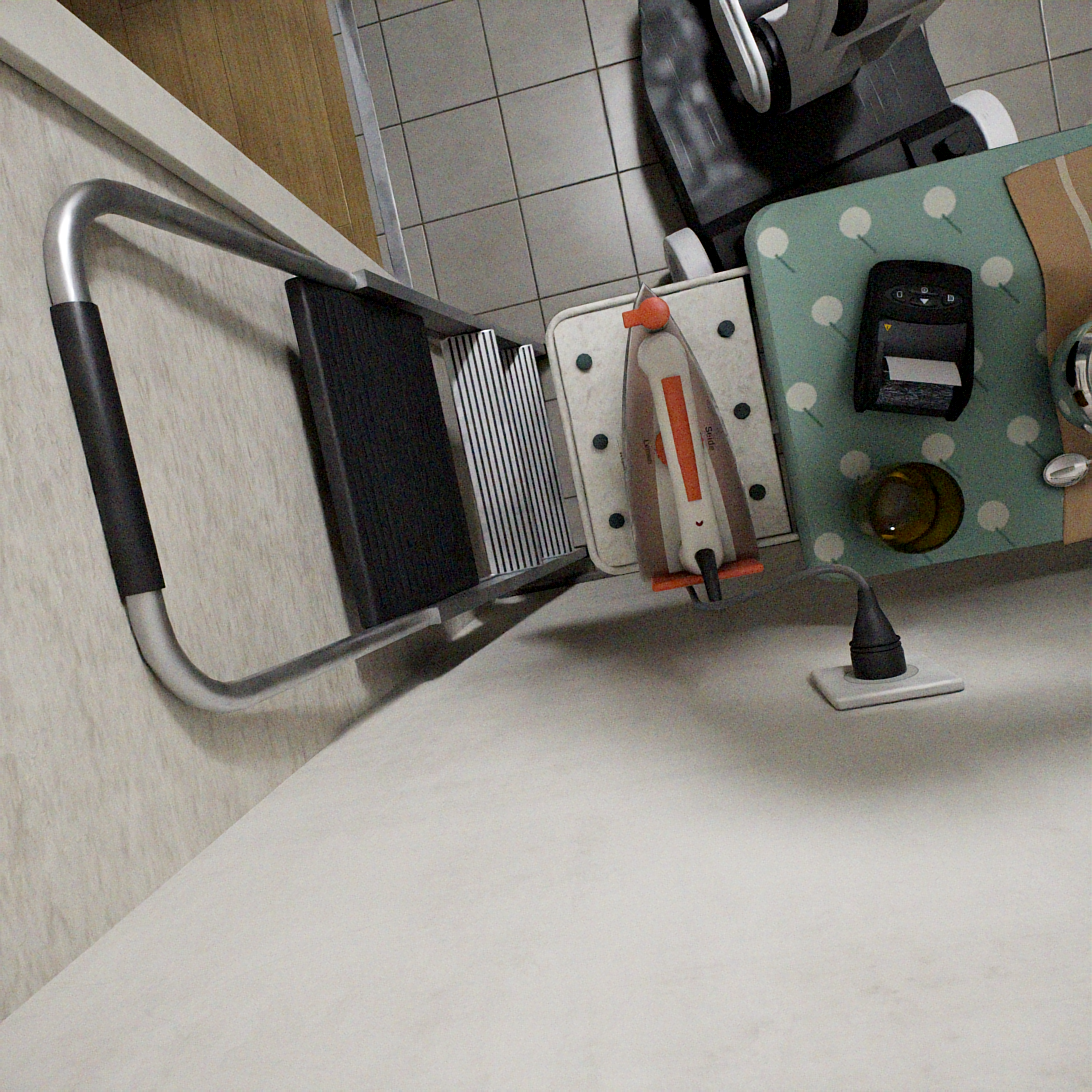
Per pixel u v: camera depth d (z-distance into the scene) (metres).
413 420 0.950
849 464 0.758
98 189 0.522
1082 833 0.336
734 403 0.786
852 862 0.351
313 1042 0.304
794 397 0.758
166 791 0.512
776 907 0.329
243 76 1.675
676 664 0.777
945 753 0.443
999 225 0.724
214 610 0.607
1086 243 0.715
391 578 0.840
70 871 0.423
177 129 0.665
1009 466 0.741
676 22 1.406
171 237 0.653
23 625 0.425
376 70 1.642
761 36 1.243
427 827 0.494
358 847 0.485
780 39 1.214
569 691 0.759
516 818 0.479
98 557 0.492
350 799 0.578
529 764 0.572
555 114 1.608
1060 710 0.470
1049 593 0.749
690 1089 0.242
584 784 0.511
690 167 1.426
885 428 0.751
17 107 0.500
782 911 0.325
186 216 0.604
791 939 0.305
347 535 0.799
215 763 0.570
